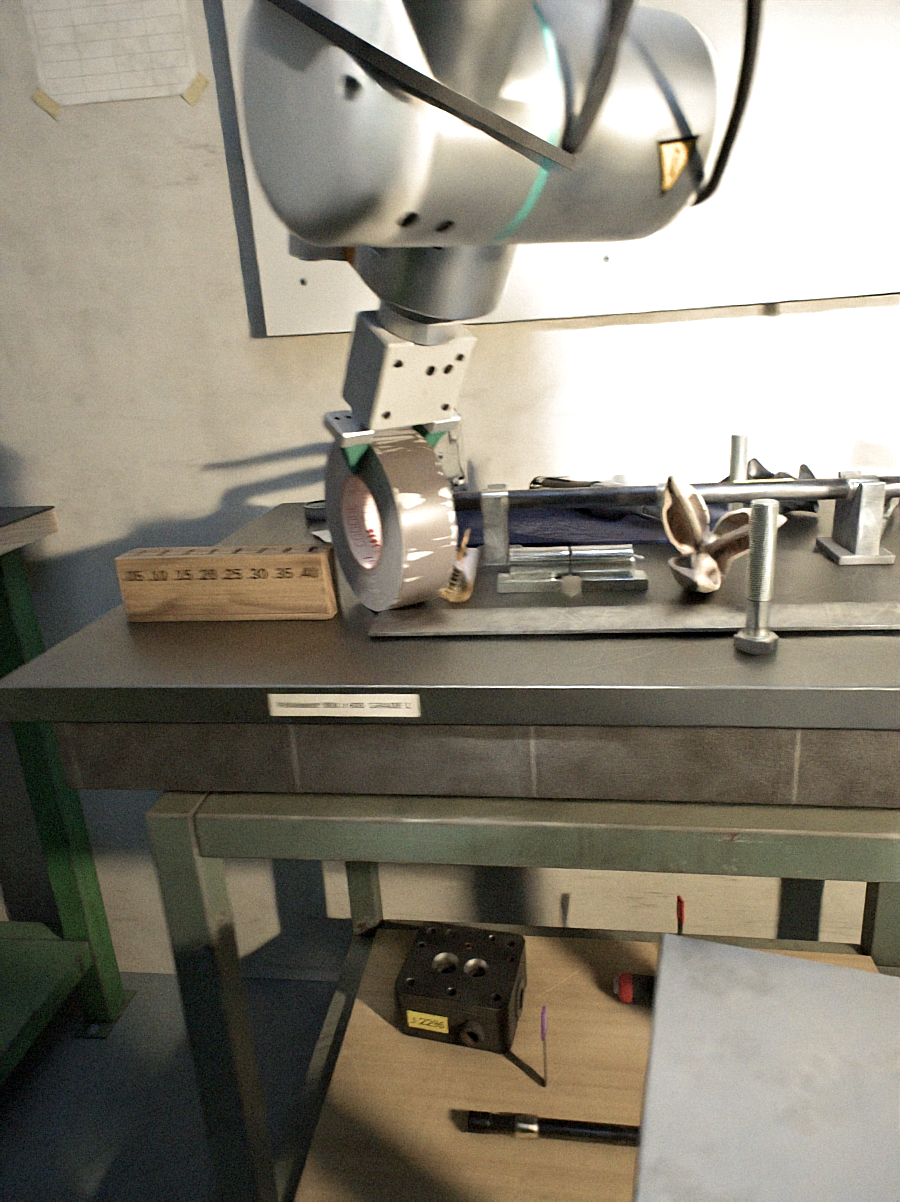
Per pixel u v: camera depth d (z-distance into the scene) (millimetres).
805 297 976
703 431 1069
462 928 1114
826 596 622
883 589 630
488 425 1104
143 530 1225
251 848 632
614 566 662
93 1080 1305
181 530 1216
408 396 559
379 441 596
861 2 880
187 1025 701
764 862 575
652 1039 375
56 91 1042
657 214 400
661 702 492
